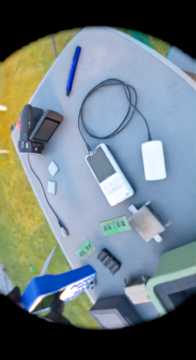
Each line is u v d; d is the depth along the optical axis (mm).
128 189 239
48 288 171
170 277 154
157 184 240
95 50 286
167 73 214
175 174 223
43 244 1443
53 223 398
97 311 276
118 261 288
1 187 1913
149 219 223
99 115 293
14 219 1754
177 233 226
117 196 250
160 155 212
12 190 1729
